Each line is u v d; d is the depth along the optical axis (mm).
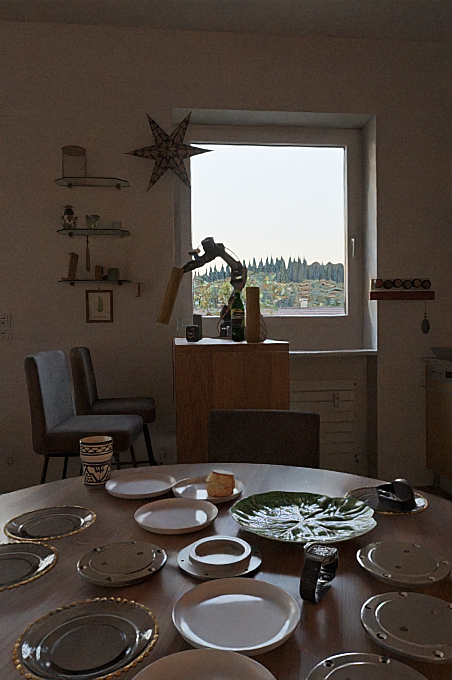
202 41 3231
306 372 3557
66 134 3156
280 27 3208
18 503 1077
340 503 995
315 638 599
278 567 776
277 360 2024
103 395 3230
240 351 2006
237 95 3266
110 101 3179
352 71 3345
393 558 758
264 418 1617
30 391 2157
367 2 2971
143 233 3227
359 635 603
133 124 3199
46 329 3178
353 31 3264
